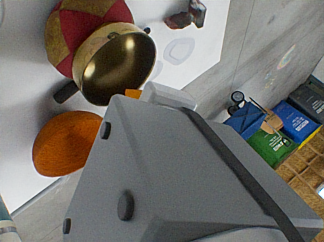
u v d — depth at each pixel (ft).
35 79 1.041
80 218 0.308
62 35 0.808
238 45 8.665
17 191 1.501
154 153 0.221
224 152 0.280
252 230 0.197
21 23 0.853
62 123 1.103
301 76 18.850
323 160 21.103
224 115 13.380
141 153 0.212
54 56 0.858
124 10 0.888
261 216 0.210
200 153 0.260
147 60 0.978
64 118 1.127
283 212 0.223
